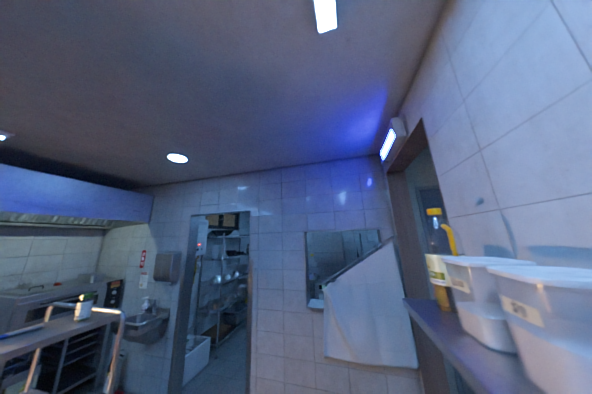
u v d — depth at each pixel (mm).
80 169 2167
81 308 922
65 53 845
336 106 1236
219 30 769
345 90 1103
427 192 1757
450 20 682
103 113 1242
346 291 1663
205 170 2303
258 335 1880
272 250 2054
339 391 1579
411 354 1427
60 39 787
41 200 1747
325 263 4373
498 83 515
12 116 1247
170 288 2321
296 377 1695
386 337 1501
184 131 1472
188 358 2296
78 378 2113
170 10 698
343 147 1807
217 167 2219
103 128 1405
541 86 412
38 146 1636
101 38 787
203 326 3101
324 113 1303
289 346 1773
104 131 1443
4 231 2065
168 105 1186
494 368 316
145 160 1975
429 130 913
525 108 451
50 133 1450
